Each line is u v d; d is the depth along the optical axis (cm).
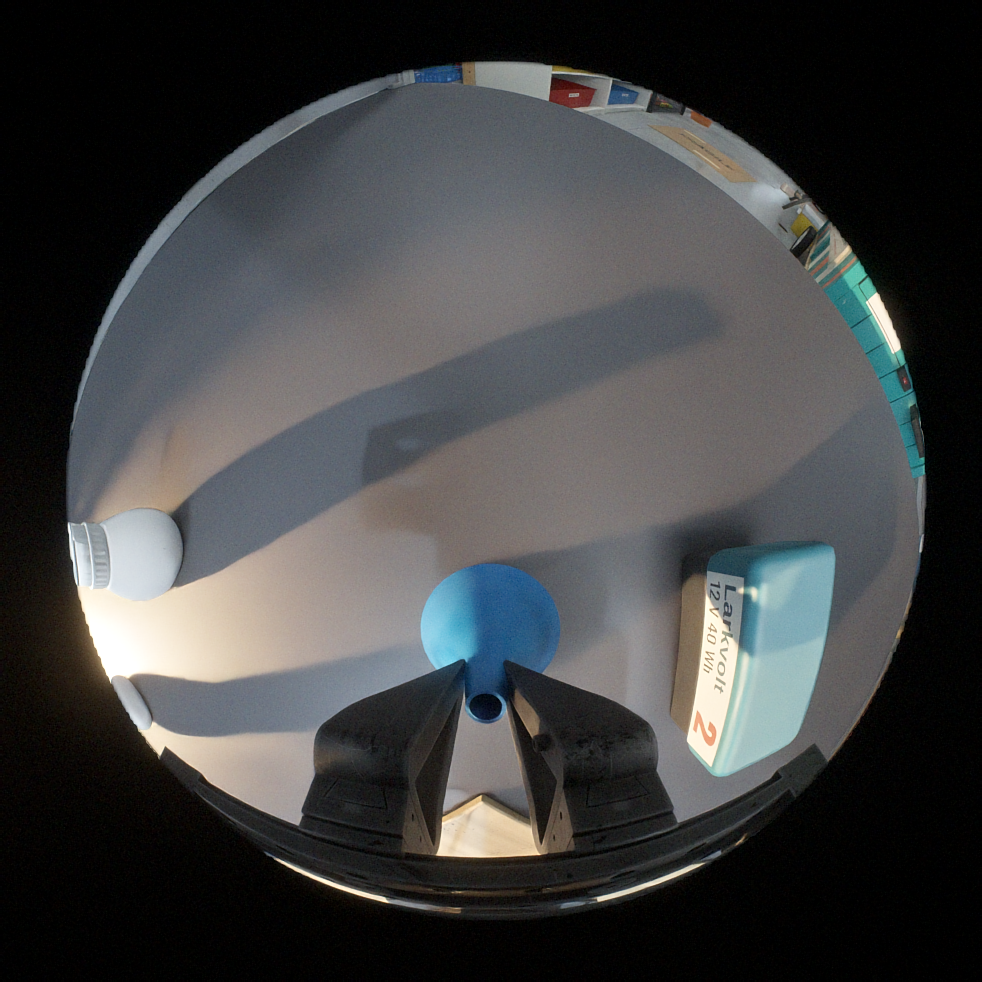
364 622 18.5
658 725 17.9
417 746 6.1
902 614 17.7
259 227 21.0
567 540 18.9
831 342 20.1
